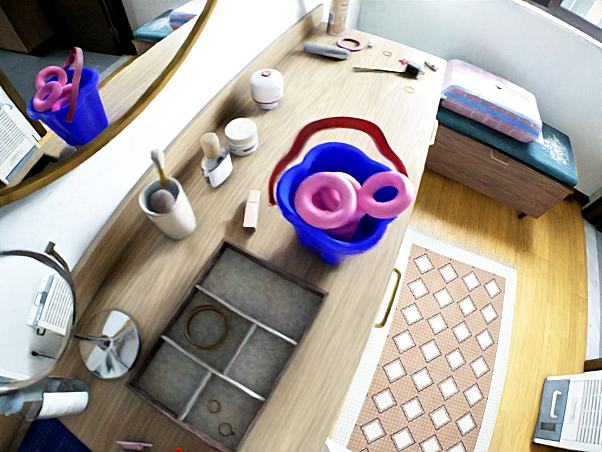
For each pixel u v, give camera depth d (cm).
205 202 54.0
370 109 68.9
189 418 36.0
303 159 41.8
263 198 55.1
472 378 110.4
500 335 119.9
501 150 121.6
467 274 134.4
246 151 58.6
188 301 43.8
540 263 139.3
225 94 59.8
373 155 61.7
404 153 62.7
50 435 31.5
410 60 82.4
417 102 72.0
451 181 161.8
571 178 111.6
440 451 95.4
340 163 46.3
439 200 154.8
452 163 140.9
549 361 113.2
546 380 106.6
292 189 43.1
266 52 67.6
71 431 32.7
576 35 92.1
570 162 116.3
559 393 93.8
